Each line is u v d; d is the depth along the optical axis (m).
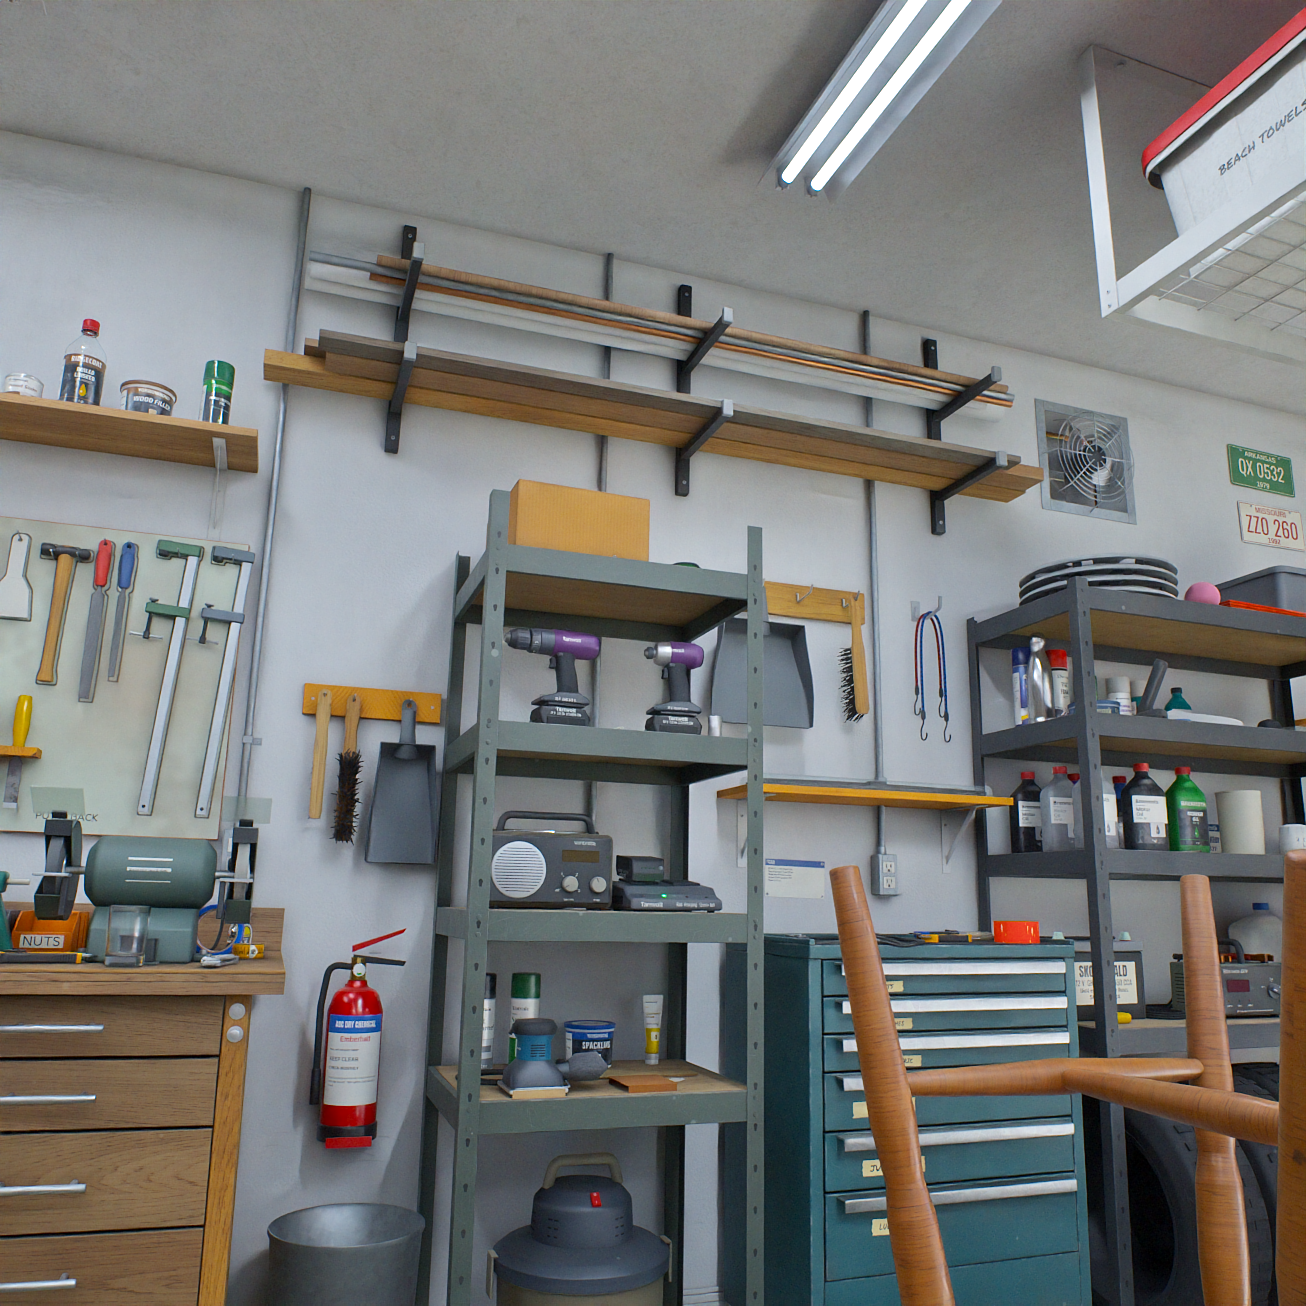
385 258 2.479
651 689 2.736
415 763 2.493
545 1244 2.071
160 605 2.341
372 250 2.724
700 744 2.217
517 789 2.567
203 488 2.462
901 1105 0.821
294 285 2.611
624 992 2.553
